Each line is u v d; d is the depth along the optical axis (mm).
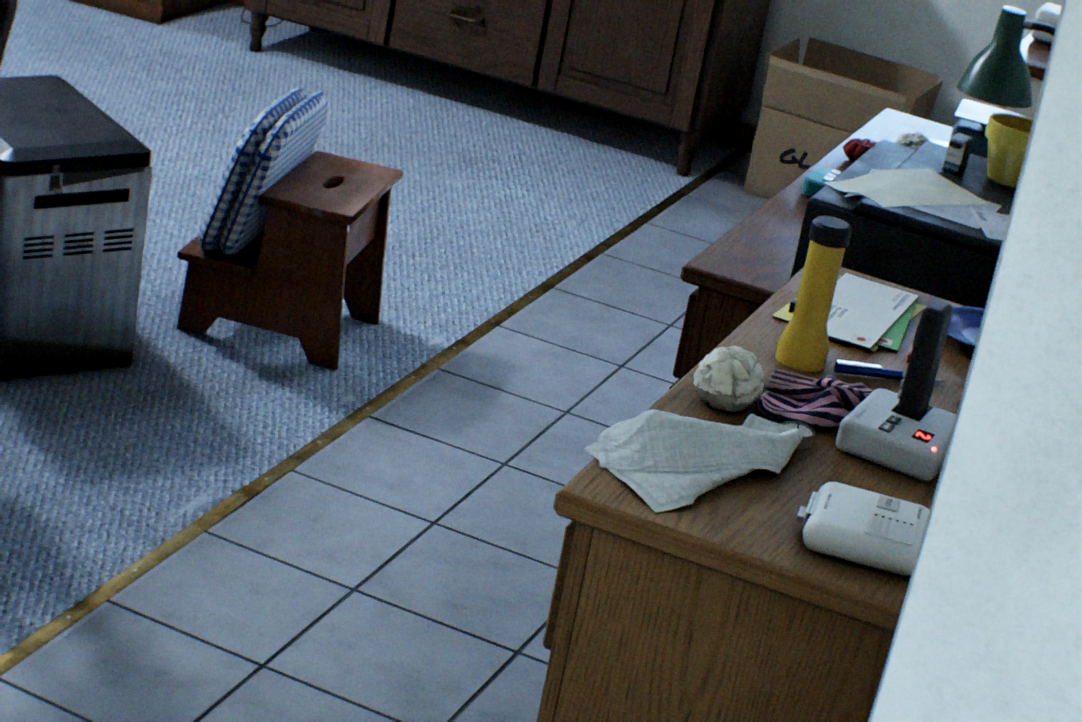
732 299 3129
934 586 1618
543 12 5894
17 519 3567
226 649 3322
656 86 5834
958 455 1576
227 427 4032
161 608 3396
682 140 5886
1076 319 1505
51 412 3956
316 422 4119
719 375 2352
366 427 4139
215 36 6443
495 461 4106
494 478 4034
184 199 5107
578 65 5907
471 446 4142
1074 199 1478
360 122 5884
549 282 5003
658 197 5723
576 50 5895
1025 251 1505
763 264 3195
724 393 2352
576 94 5936
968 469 1576
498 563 3734
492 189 5549
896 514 2130
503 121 6114
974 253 2966
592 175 5798
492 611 3578
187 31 6446
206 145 5496
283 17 6232
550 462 4138
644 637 2159
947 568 1609
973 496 1582
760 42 6142
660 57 5802
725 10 5709
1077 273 1494
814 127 5751
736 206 5772
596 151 6002
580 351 4665
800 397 2425
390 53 6574
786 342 2525
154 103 5747
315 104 4331
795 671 2101
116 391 4087
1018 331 1526
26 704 3073
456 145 5837
